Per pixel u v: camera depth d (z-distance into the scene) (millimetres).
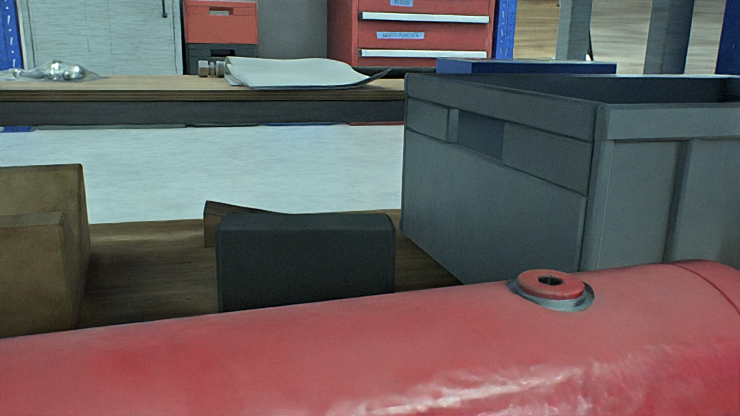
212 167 1751
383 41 2562
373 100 768
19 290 388
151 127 2443
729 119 351
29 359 156
